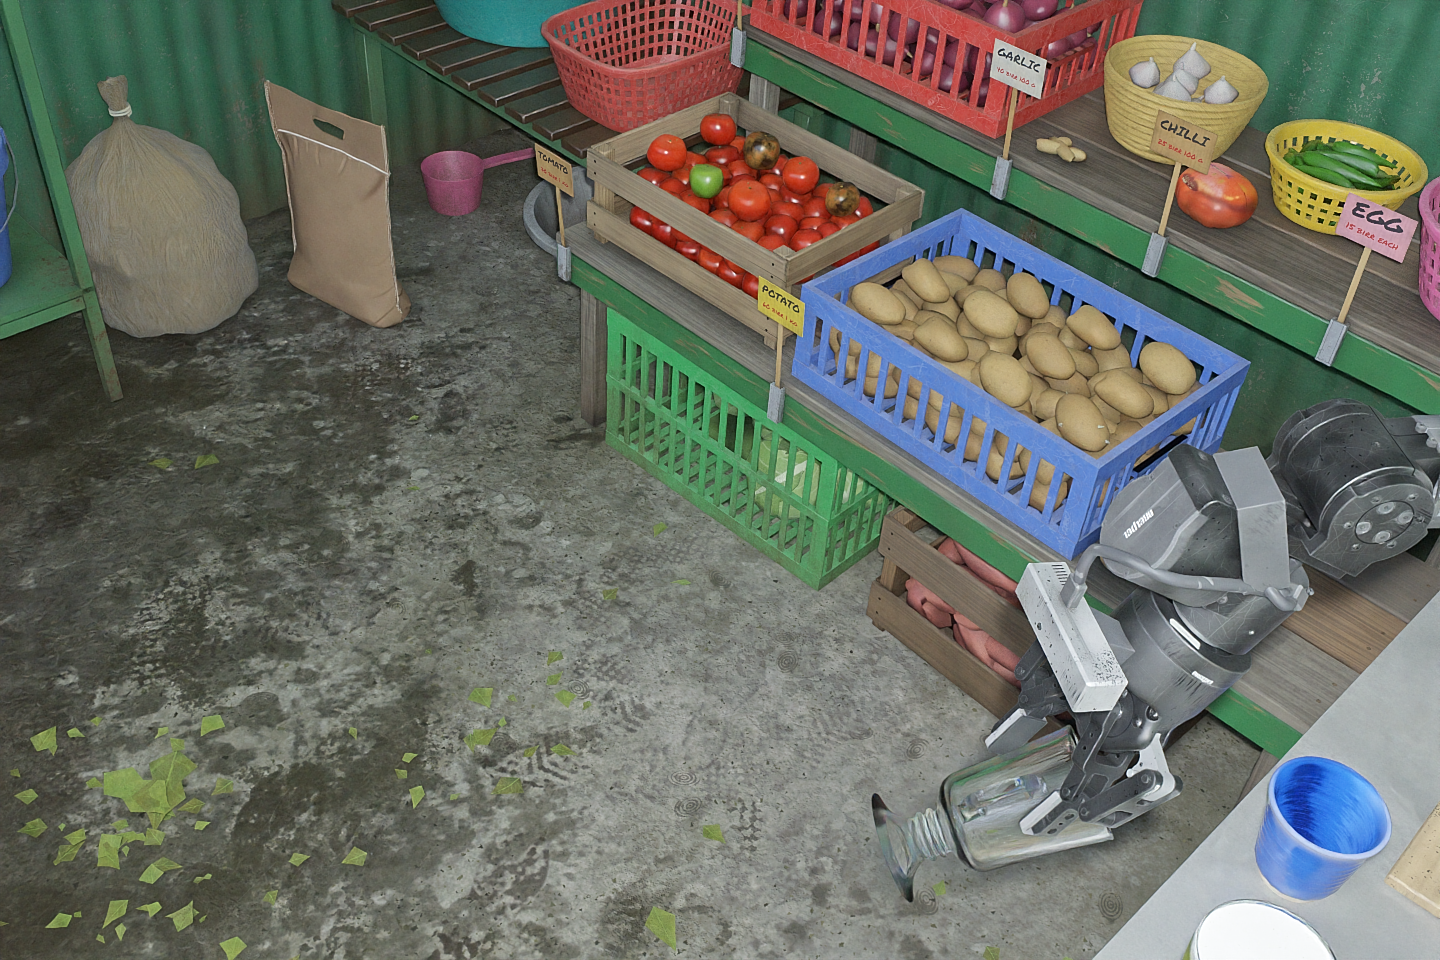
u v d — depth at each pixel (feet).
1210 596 2.492
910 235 7.130
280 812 6.500
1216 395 6.379
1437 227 5.850
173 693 6.980
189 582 7.547
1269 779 3.672
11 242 8.404
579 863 6.395
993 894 6.406
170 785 6.565
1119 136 7.041
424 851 6.392
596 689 7.165
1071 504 6.037
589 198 10.318
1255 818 3.575
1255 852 3.428
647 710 7.083
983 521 6.406
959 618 7.075
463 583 7.666
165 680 7.038
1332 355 6.193
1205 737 7.175
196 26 9.225
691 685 7.224
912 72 7.646
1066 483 6.237
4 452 8.230
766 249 6.903
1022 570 6.367
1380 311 6.133
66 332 9.131
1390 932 3.350
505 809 6.588
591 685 7.183
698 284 7.369
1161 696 2.631
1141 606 2.650
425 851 6.392
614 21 8.987
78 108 8.982
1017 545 6.312
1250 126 7.483
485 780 6.704
